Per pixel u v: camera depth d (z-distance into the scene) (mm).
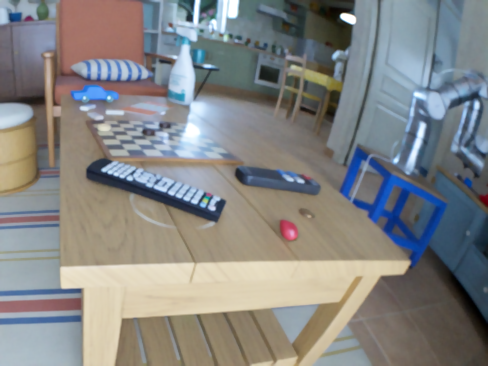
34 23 2253
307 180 448
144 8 2492
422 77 1297
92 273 299
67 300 864
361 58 1460
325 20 3670
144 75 1374
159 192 376
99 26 1472
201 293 388
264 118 3098
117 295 358
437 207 799
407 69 1313
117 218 358
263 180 437
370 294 894
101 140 560
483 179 691
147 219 357
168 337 579
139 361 540
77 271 296
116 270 298
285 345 557
